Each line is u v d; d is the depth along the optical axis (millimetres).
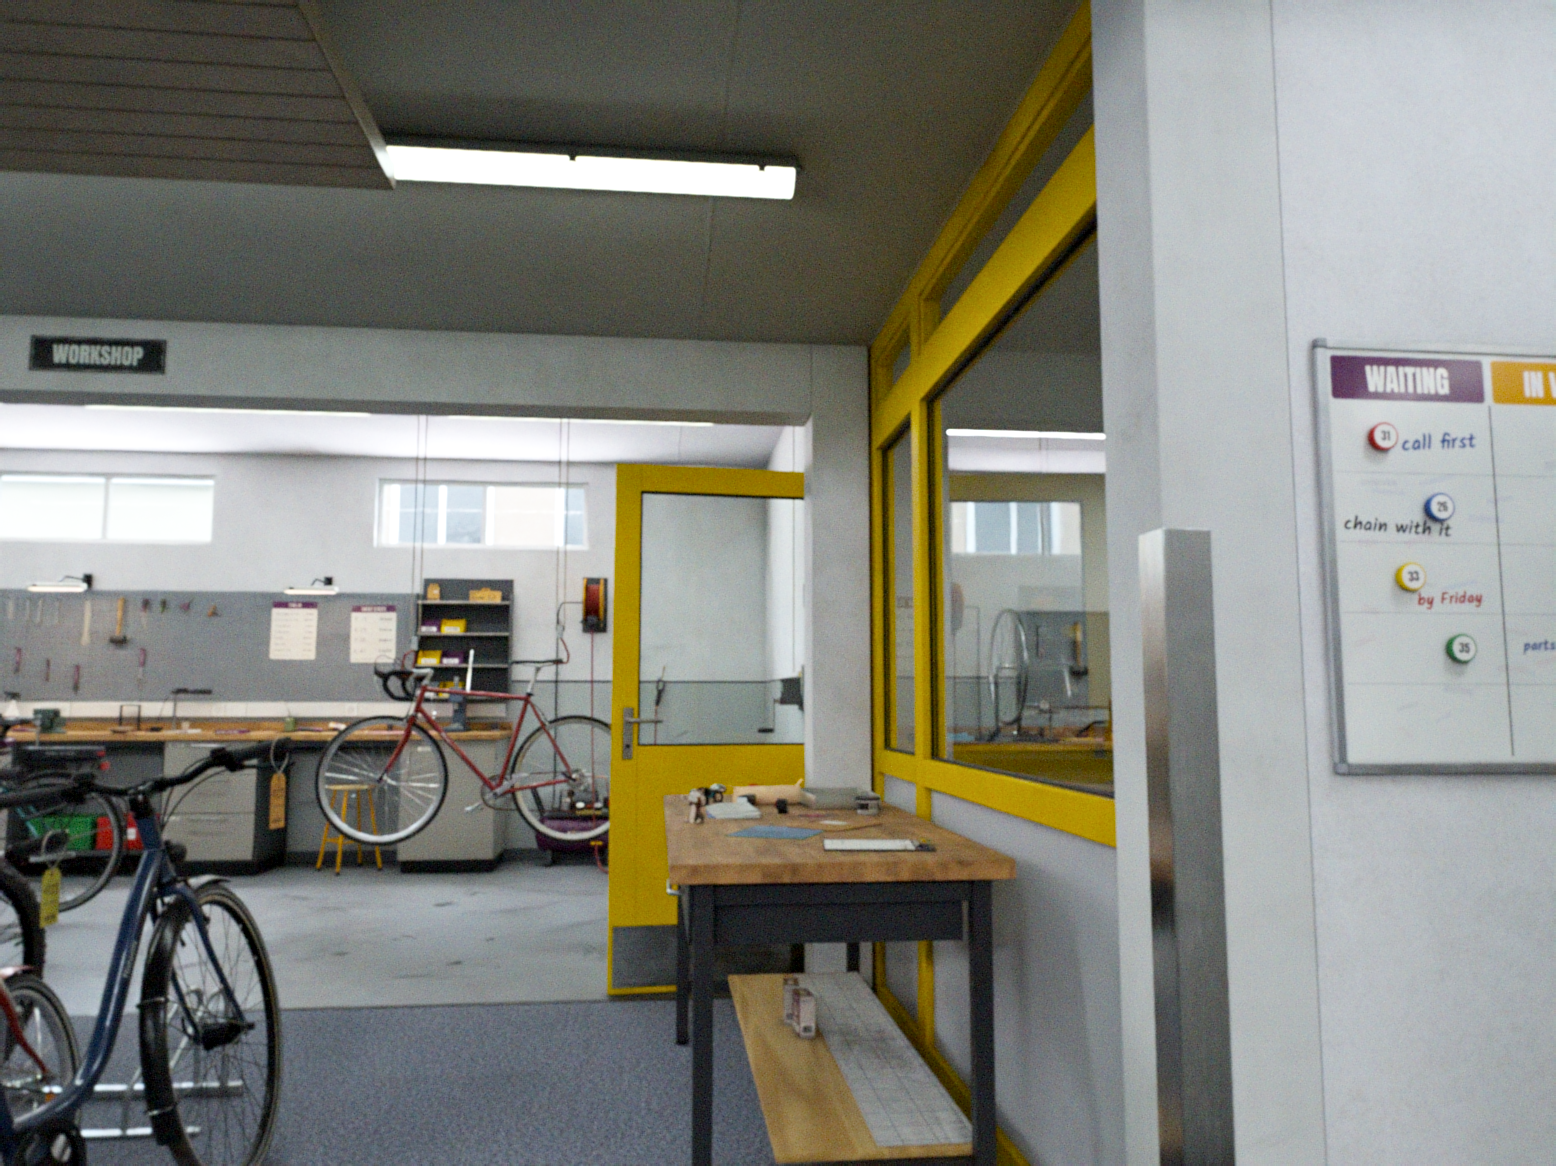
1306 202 1611
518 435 7228
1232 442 1560
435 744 5774
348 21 2213
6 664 7455
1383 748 1526
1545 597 1576
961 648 6351
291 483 7796
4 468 7599
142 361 3941
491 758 7151
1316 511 1563
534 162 2669
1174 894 1480
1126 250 1664
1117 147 1701
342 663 7691
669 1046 3563
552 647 7873
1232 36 1626
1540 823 1550
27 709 7405
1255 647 1532
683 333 4095
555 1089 3169
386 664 7722
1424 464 1577
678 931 3611
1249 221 1598
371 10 2177
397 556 7823
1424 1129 1487
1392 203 1626
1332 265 1605
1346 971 1498
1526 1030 1517
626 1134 2842
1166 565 1527
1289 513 1558
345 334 4032
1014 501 6477
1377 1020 1496
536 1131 2860
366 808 7624
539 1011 3960
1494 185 1647
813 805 3235
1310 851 1510
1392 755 1527
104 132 2223
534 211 3073
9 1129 1921
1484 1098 1500
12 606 7496
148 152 2300
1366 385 1580
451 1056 3460
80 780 2437
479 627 7815
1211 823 1496
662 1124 2909
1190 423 1556
